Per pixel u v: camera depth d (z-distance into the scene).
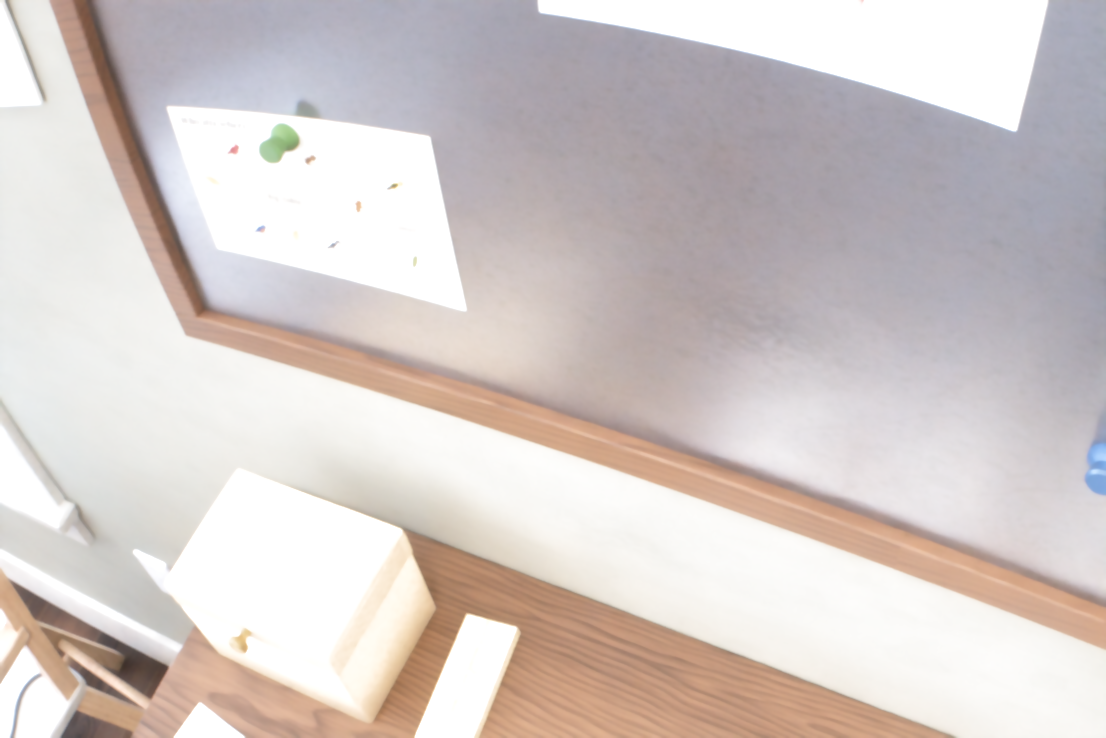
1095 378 0.508
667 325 0.604
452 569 0.985
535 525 0.899
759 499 0.700
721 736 0.920
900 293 0.515
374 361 0.743
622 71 0.454
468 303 0.653
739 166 0.483
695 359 0.621
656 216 0.532
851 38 0.395
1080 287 0.464
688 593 0.896
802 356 0.584
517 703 0.931
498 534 0.940
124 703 1.397
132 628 1.827
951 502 0.640
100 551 1.541
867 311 0.535
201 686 0.936
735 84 0.440
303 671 0.867
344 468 0.948
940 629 0.789
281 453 0.973
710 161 0.486
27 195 0.725
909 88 0.407
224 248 0.688
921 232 0.476
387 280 0.659
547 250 0.584
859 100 0.424
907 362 0.555
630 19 0.423
